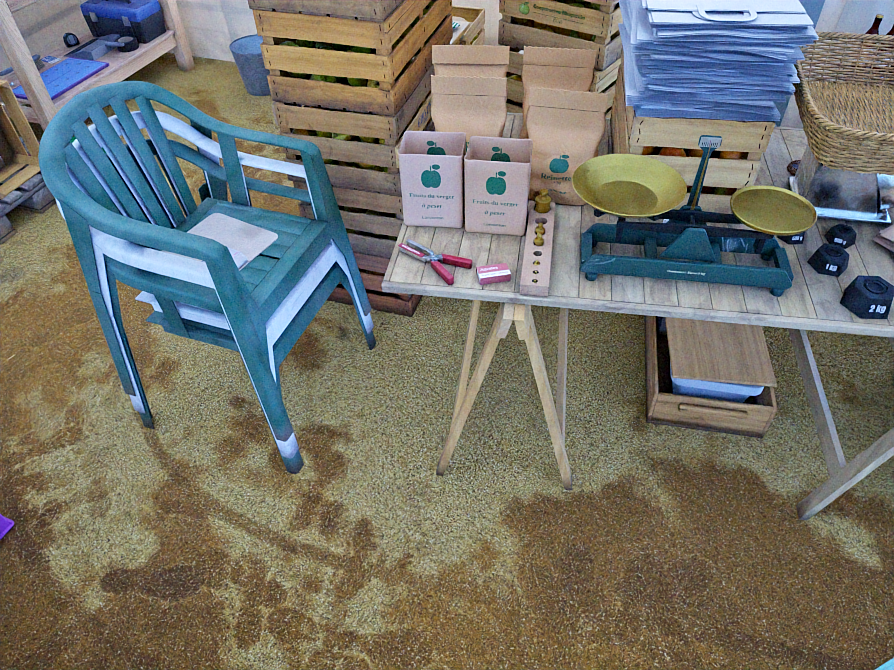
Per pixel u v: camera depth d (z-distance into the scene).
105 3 3.781
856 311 1.404
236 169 1.959
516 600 1.762
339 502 1.979
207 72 4.102
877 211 1.639
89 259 1.693
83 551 1.887
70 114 1.639
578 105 1.573
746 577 1.791
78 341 2.480
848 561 1.816
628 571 1.810
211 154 2.024
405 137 1.610
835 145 1.309
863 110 1.531
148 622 1.743
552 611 1.739
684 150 1.725
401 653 1.674
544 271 1.485
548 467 2.048
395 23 1.836
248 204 2.039
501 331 1.485
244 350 1.713
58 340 2.486
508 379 2.302
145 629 1.730
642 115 1.482
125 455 2.115
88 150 1.685
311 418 2.202
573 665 1.645
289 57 1.928
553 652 1.667
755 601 1.746
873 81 1.613
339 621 1.733
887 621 1.702
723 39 1.335
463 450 2.099
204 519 1.950
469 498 1.979
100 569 1.848
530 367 2.338
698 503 1.950
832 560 1.819
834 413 2.168
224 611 1.758
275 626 1.728
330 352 2.411
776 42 1.332
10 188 2.953
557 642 1.684
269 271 1.810
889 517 1.905
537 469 2.044
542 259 1.515
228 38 4.100
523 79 1.759
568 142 1.618
